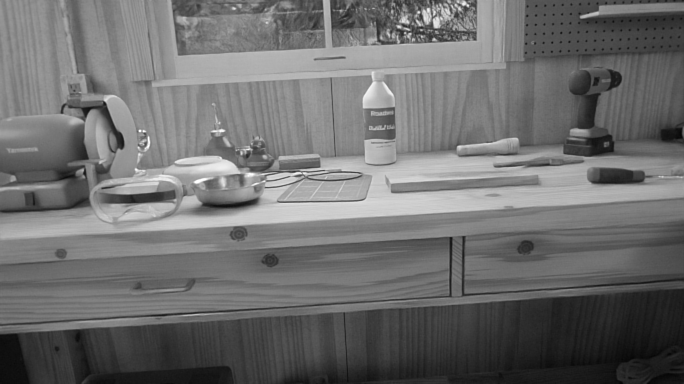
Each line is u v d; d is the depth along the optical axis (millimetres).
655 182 919
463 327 1588
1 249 777
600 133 1227
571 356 1634
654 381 1403
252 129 1401
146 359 1565
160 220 834
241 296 852
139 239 783
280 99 1384
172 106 1375
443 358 1613
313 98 1387
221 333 1554
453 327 1586
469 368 1627
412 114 1411
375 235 799
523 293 875
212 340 1559
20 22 1302
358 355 1596
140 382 1235
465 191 926
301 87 1378
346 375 1612
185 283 841
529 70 1395
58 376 1434
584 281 875
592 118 1221
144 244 786
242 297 852
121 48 1331
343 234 796
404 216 794
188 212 877
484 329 1593
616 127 1447
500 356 1621
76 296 838
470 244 847
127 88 1357
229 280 844
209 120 1389
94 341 1542
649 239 860
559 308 1587
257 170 1238
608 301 1589
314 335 1571
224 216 838
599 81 1186
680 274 880
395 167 1203
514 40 1358
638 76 1413
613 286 881
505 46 1361
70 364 1426
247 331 1557
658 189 867
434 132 1426
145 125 1384
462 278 874
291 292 854
